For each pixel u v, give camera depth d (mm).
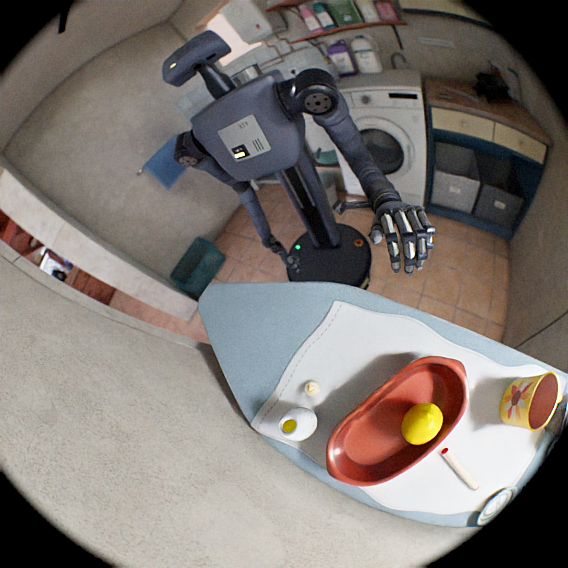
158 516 68
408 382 240
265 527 102
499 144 383
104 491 59
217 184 2029
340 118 388
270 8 480
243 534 83
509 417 82
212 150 534
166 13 547
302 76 313
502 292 675
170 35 848
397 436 203
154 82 1084
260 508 137
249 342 422
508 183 644
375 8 286
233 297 506
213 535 70
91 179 1099
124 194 1368
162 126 1363
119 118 1049
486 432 112
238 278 1778
